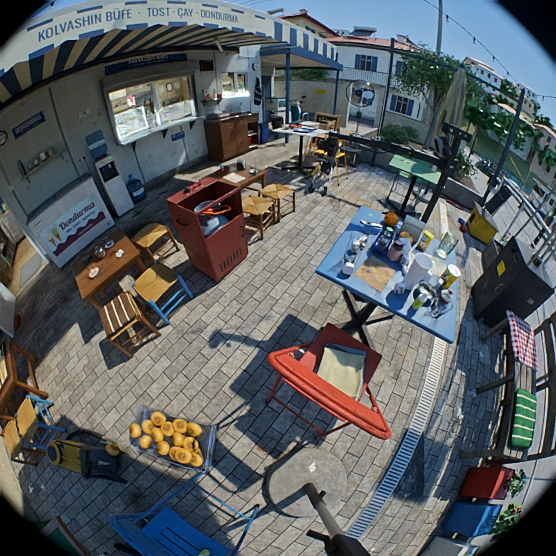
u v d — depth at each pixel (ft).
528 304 2.855
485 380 3.237
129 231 7.637
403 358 4.127
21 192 4.075
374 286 2.642
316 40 5.040
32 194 4.637
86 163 6.337
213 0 1.860
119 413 3.207
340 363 2.791
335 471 2.497
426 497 1.733
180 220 4.567
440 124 6.266
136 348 4.359
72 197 5.566
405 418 3.177
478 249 6.777
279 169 11.144
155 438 2.636
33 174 4.295
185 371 4.087
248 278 5.860
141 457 2.624
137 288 4.426
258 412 3.556
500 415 2.398
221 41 6.383
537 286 2.470
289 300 5.359
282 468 2.617
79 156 5.960
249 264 6.214
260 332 4.773
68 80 3.264
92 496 1.505
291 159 12.388
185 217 4.296
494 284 3.981
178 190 9.845
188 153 11.288
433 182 5.514
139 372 3.956
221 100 10.348
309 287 5.625
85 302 5.193
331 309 5.149
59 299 5.200
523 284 2.838
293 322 4.937
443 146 2.251
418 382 3.675
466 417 2.771
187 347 4.479
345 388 2.522
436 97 10.032
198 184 4.779
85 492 1.499
